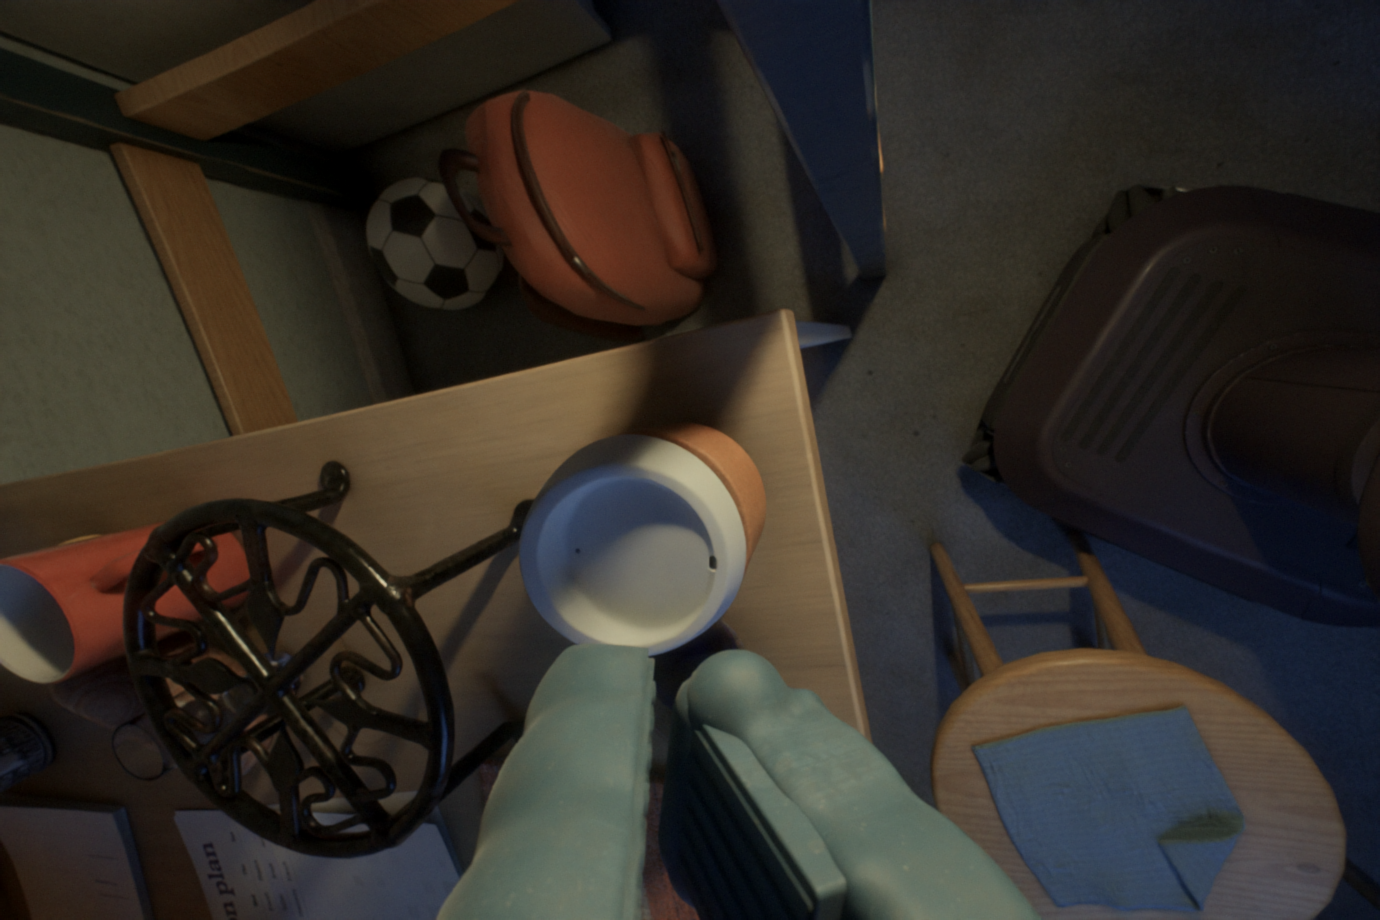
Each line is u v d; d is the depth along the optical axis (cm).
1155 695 54.6
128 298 85.9
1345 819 95.9
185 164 90.6
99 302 83.1
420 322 123.4
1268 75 78.7
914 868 7.2
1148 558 81.4
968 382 95.8
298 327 107.5
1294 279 66.3
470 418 36.6
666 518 21.5
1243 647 93.9
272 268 105.0
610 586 22.9
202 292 89.3
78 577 37.1
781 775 8.5
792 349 30.1
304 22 72.1
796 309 100.9
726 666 9.9
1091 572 84.0
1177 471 73.1
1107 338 72.1
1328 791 52.8
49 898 62.1
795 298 100.5
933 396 97.8
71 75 79.2
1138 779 56.3
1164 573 94.4
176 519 30.2
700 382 31.8
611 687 9.8
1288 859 54.9
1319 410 54.9
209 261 90.9
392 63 94.4
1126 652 56.0
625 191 79.4
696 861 9.6
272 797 51.1
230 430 94.6
